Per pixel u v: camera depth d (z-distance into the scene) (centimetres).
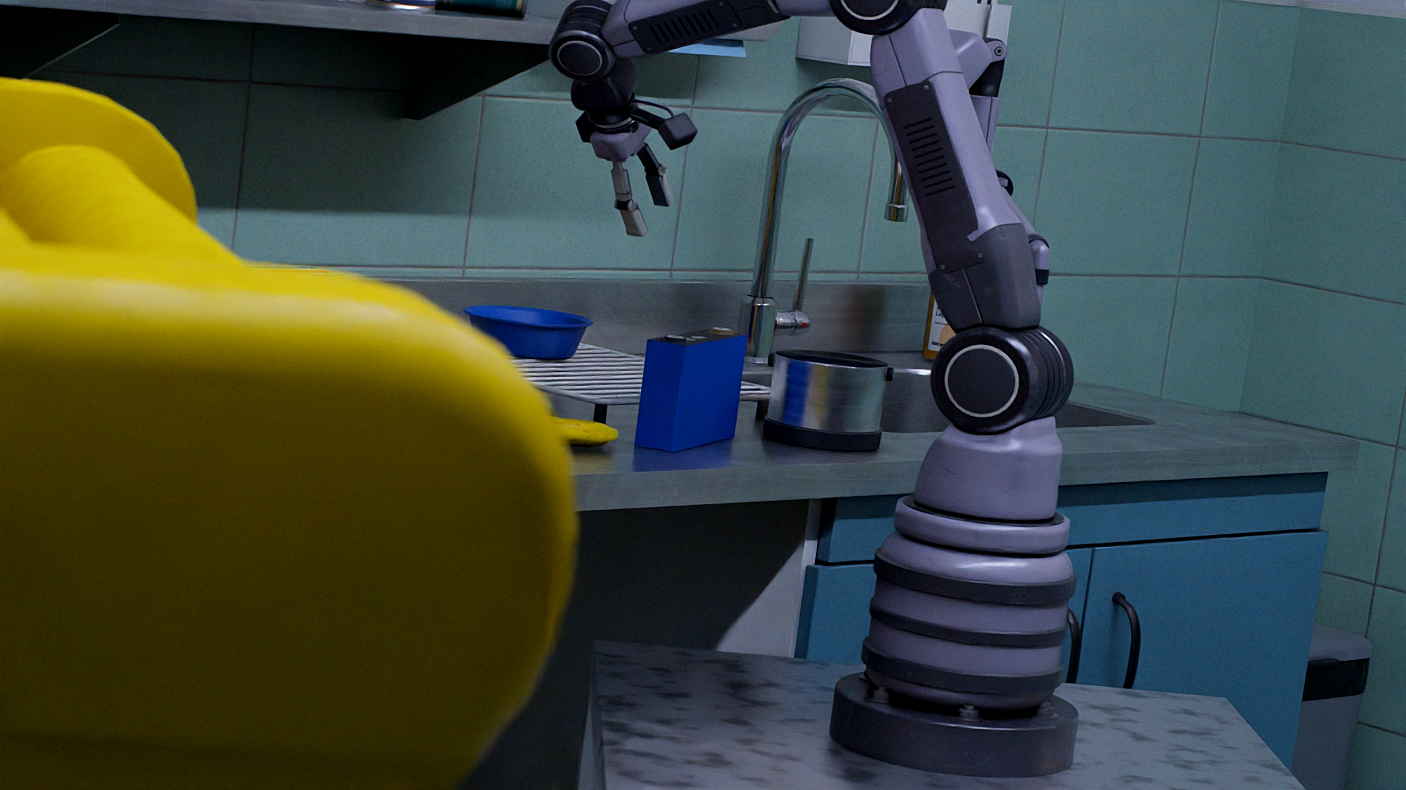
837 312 397.6
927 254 276.4
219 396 89.1
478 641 92.5
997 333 273.4
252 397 89.3
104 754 91.6
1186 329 446.8
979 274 274.5
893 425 389.5
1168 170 437.5
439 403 90.9
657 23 286.1
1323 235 447.4
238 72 335.8
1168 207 439.1
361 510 90.8
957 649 274.1
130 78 327.4
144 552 89.3
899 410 389.8
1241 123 445.8
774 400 324.2
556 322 350.6
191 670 90.3
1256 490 362.5
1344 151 444.7
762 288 378.5
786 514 320.6
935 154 275.7
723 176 383.8
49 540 88.5
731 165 384.3
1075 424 376.2
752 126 385.3
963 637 273.6
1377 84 440.7
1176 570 355.5
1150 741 293.2
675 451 310.3
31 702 89.2
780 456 314.5
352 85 345.7
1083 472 338.6
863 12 276.3
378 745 92.2
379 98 348.4
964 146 275.3
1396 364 439.6
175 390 88.7
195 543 89.6
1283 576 368.7
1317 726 417.4
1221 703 311.9
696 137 379.8
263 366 89.3
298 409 89.7
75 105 160.1
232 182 338.1
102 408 88.2
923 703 276.6
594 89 292.6
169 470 89.0
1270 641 369.6
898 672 276.1
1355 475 444.6
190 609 89.9
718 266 386.2
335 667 91.4
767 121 386.8
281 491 90.0
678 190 379.6
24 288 88.0
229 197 338.2
